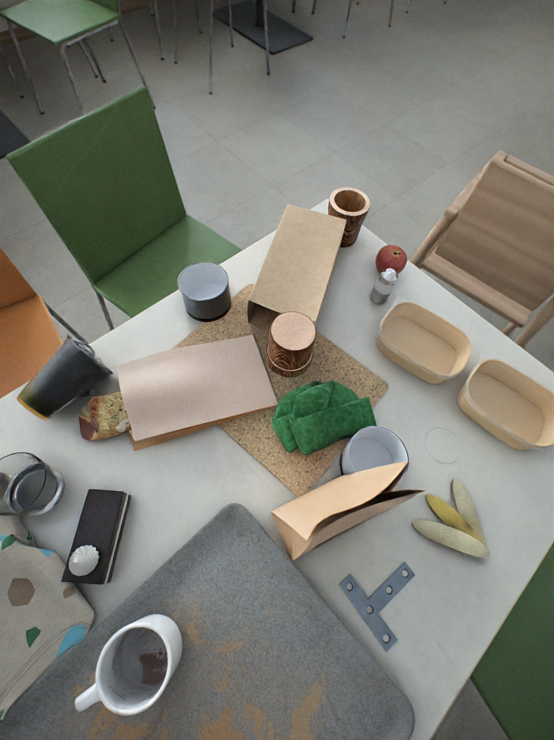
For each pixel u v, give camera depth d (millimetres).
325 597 539
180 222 1235
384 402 687
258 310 751
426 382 712
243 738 460
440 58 2838
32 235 1757
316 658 501
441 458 646
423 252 1038
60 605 504
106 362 683
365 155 2223
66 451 606
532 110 2594
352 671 498
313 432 607
